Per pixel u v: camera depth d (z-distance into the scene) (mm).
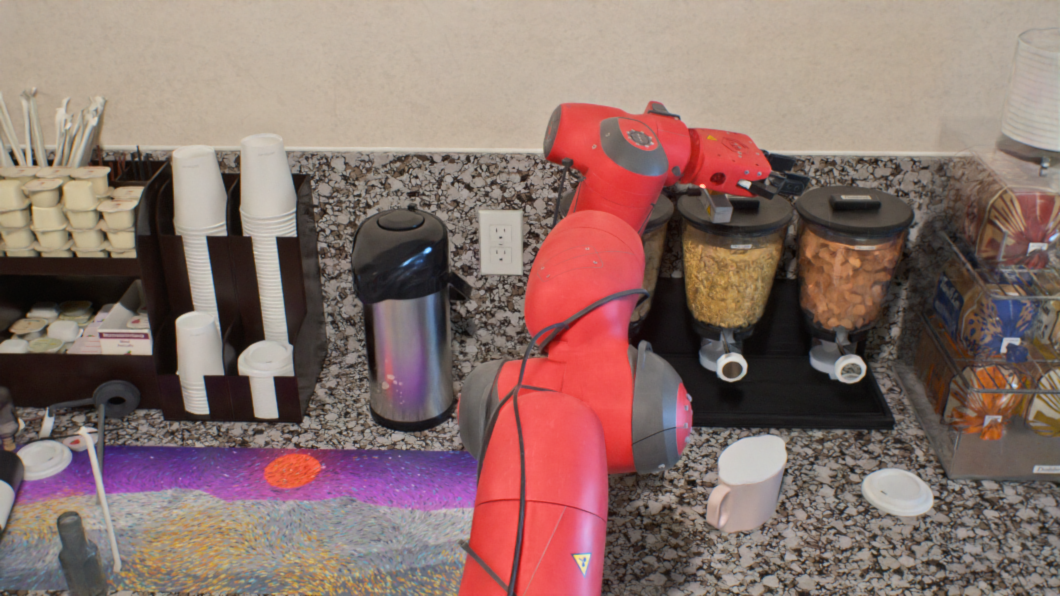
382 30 1582
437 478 1509
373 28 1581
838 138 1637
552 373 971
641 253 1066
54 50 1613
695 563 1354
